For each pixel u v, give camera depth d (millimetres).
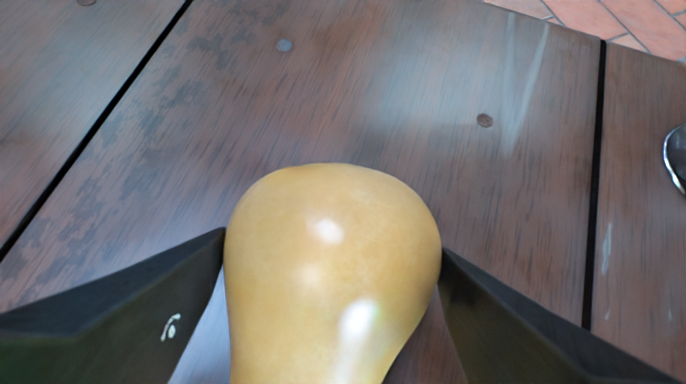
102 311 58
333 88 180
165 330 77
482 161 170
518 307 76
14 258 139
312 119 172
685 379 139
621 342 143
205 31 189
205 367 129
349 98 179
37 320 54
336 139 169
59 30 183
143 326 68
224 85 177
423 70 189
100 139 161
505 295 81
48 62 175
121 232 146
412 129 174
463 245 153
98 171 155
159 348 76
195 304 90
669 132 185
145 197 152
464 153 171
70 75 173
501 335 77
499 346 77
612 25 1328
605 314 147
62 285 136
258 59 184
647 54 207
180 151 161
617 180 172
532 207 162
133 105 169
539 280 150
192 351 131
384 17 202
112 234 145
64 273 138
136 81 174
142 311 67
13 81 170
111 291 65
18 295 134
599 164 175
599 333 144
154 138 163
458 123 177
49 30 183
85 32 184
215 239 97
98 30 185
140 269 74
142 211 149
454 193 162
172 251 85
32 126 162
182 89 174
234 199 154
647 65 202
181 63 180
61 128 162
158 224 148
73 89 170
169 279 75
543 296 147
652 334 145
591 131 181
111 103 170
